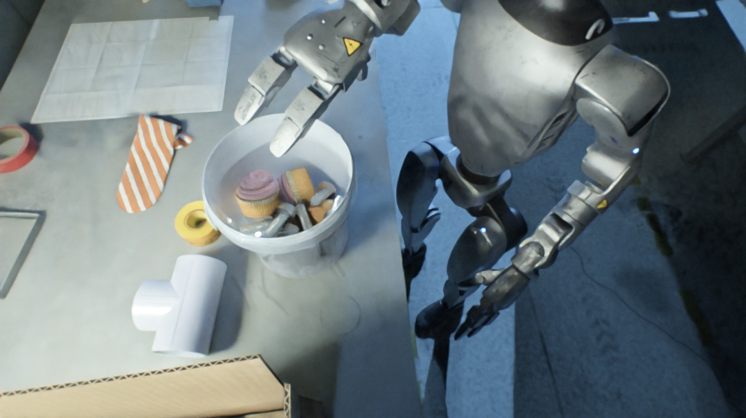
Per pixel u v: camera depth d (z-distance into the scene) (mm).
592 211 633
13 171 711
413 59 2053
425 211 1117
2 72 818
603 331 1400
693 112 1869
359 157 719
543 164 1737
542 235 668
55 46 866
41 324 582
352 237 644
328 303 593
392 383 541
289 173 590
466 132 678
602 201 620
